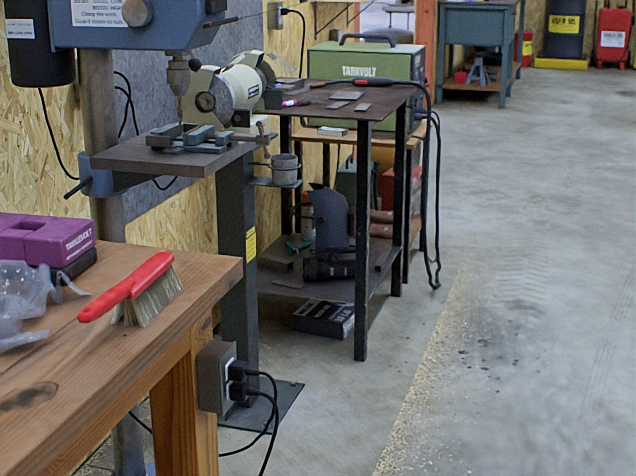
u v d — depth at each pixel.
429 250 4.125
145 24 1.717
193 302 1.320
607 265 3.934
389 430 2.624
